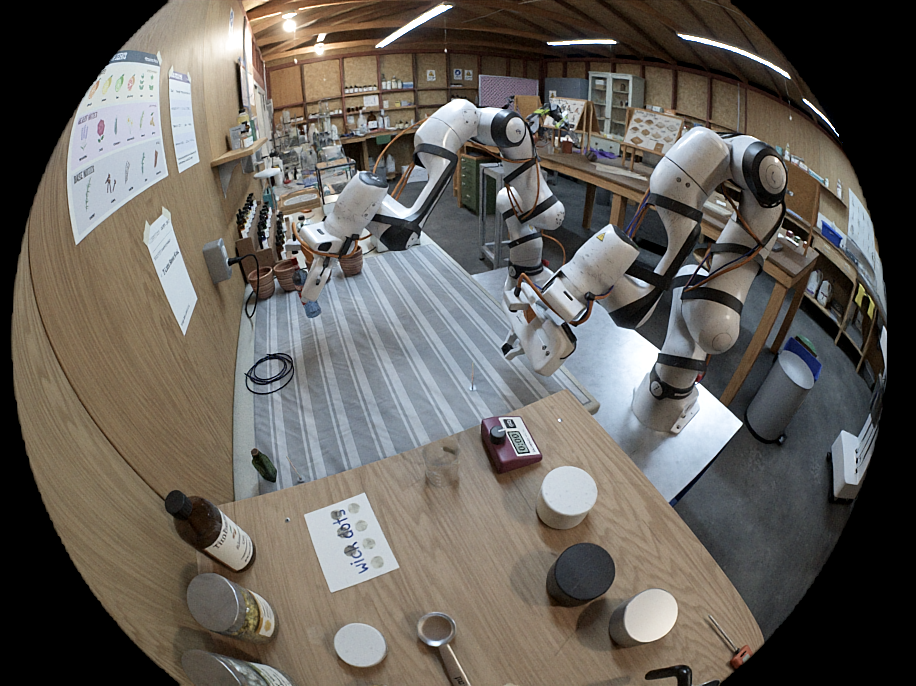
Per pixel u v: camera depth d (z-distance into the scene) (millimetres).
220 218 938
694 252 1687
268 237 1287
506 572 328
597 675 211
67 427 155
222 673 122
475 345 858
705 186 451
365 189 653
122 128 272
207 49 663
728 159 415
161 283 459
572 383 746
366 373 789
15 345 65
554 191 4803
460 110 730
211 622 186
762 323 1248
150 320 401
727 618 209
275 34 2381
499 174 2183
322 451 621
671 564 302
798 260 1130
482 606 298
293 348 865
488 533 368
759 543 898
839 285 1939
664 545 325
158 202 462
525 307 596
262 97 2978
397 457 457
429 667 241
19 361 75
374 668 237
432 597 308
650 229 3024
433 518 386
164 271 477
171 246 520
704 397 848
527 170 938
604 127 4464
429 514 390
